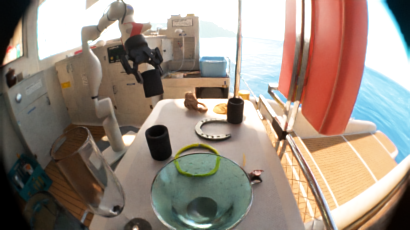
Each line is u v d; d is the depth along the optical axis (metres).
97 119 1.598
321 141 2.435
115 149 0.798
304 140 2.506
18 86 0.513
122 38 0.390
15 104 0.493
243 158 0.376
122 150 0.826
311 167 1.629
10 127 0.505
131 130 1.030
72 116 1.589
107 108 0.681
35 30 0.662
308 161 1.729
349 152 2.042
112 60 1.239
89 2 1.416
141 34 0.404
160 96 1.728
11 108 0.446
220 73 1.600
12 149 0.505
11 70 0.393
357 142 2.248
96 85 0.616
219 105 0.617
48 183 0.698
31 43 0.673
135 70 0.392
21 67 0.609
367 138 2.301
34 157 0.732
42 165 0.823
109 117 0.733
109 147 0.839
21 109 0.581
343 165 1.808
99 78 0.620
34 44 0.731
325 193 1.241
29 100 0.691
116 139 0.776
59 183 0.780
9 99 0.403
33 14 0.504
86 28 0.475
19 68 0.579
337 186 1.497
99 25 0.442
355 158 1.870
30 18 0.484
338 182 1.551
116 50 1.189
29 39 0.614
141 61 0.414
